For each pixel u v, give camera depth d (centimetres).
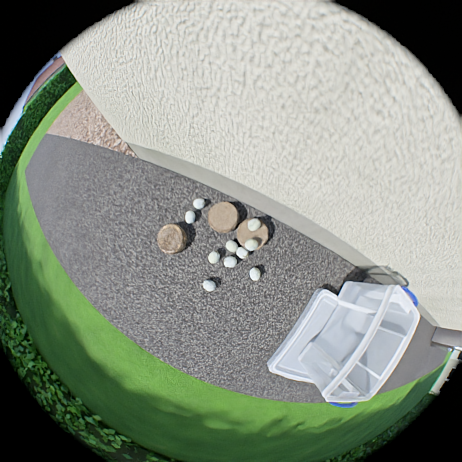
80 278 60.2
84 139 75.5
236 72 14.8
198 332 59.2
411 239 23.5
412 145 9.1
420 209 15.7
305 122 19.3
